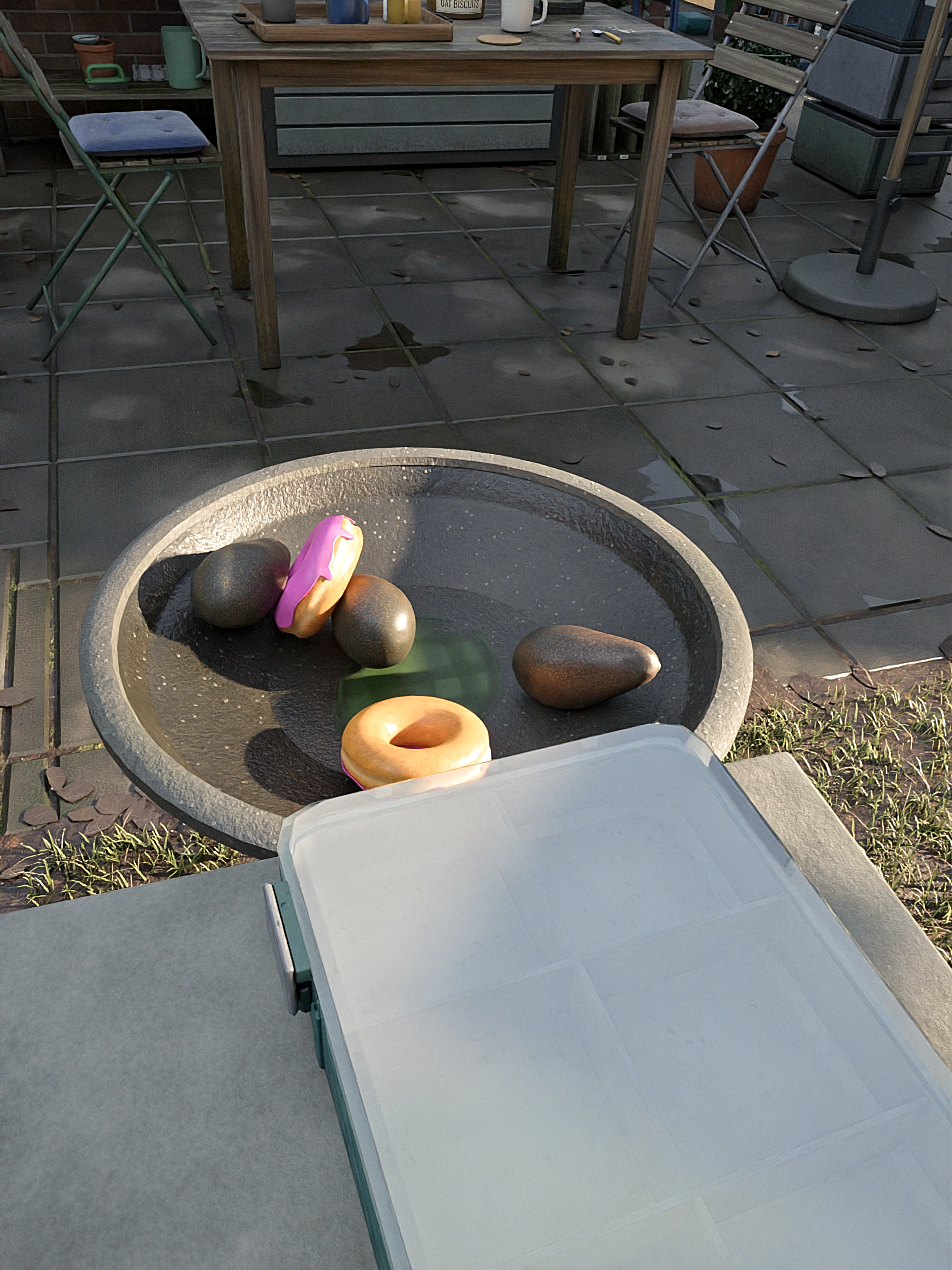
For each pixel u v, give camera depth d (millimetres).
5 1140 352
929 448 2503
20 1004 391
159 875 1407
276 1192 344
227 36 2245
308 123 3908
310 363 2691
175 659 746
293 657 800
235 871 445
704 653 748
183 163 2472
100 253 3230
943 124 4141
